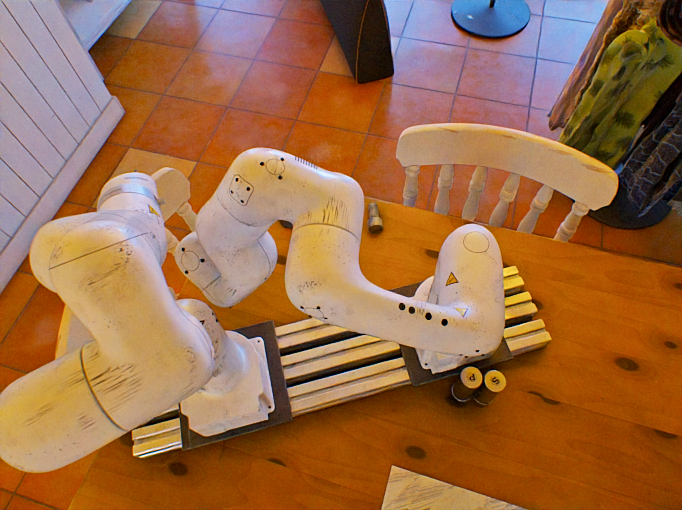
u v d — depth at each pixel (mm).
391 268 966
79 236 363
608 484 766
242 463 799
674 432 800
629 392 833
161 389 379
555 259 963
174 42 2499
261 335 856
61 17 1816
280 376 819
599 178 961
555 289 932
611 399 829
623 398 829
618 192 1914
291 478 785
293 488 778
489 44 2411
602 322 896
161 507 771
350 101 2250
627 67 1376
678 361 857
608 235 1856
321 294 501
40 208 1907
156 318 373
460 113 2190
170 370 378
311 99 2265
